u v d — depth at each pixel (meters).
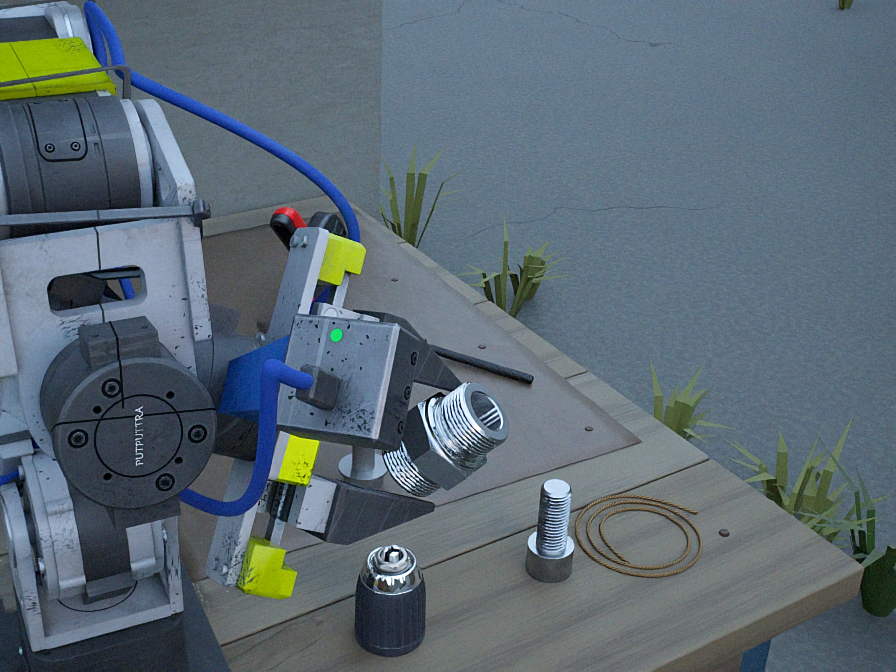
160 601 0.641
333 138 1.326
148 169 0.471
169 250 0.461
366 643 0.719
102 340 0.418
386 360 0.416
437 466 0.558
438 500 0.853
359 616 0.717
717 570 0.799
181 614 0.646
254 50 1.230
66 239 0.443
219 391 0.509
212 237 1.226
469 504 0.852
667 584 0.785
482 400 0.571
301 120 1.295
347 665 0.711
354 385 0.418
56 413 0.420
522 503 0.856
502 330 1.077
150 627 0.637
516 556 0.804
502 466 0.892
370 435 0.411
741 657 0.794
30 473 0.581
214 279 1.143
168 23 1.170
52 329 0.450
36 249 0.440
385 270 1.173
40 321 0.448
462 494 0.861
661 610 0.763
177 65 1.193
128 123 0.468
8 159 0.447
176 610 0.644
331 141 1.326
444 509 0.846
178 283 0.467
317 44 1.266
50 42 0.564
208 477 0.866
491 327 1.080
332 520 0.540
